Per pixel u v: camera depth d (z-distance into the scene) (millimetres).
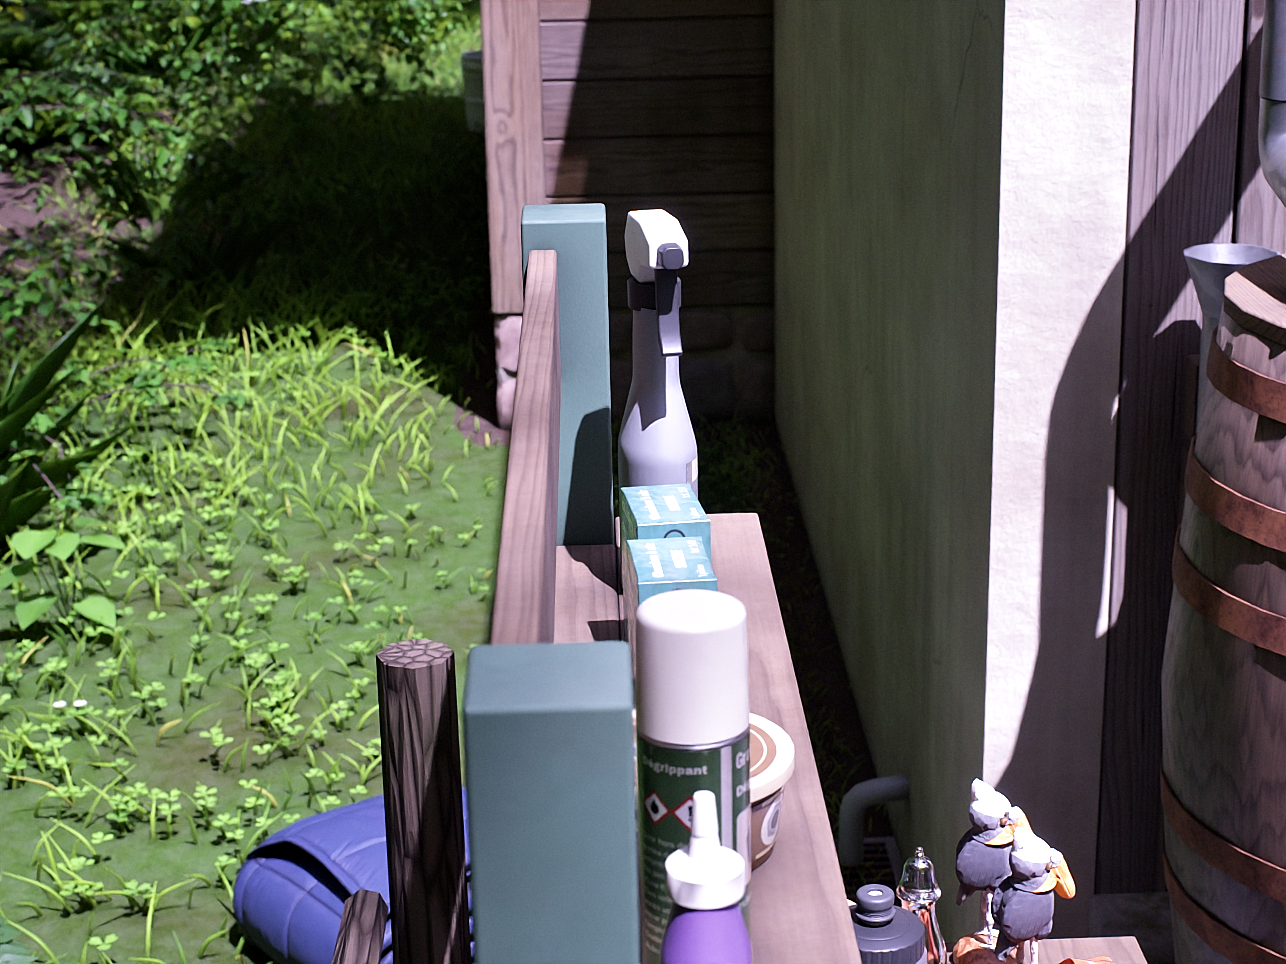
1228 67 2613
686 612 1015
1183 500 2728
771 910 1132
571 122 5862
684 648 1001
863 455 4101
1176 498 2776
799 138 5178
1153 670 2846
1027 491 2767
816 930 1112
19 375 6246
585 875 806
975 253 2838
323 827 3398
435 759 1731
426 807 1739
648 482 1500
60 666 4443
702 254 5980
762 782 1145
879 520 3892
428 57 13281
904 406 3536
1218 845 2295
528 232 1585
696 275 5997
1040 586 2806
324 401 6182
